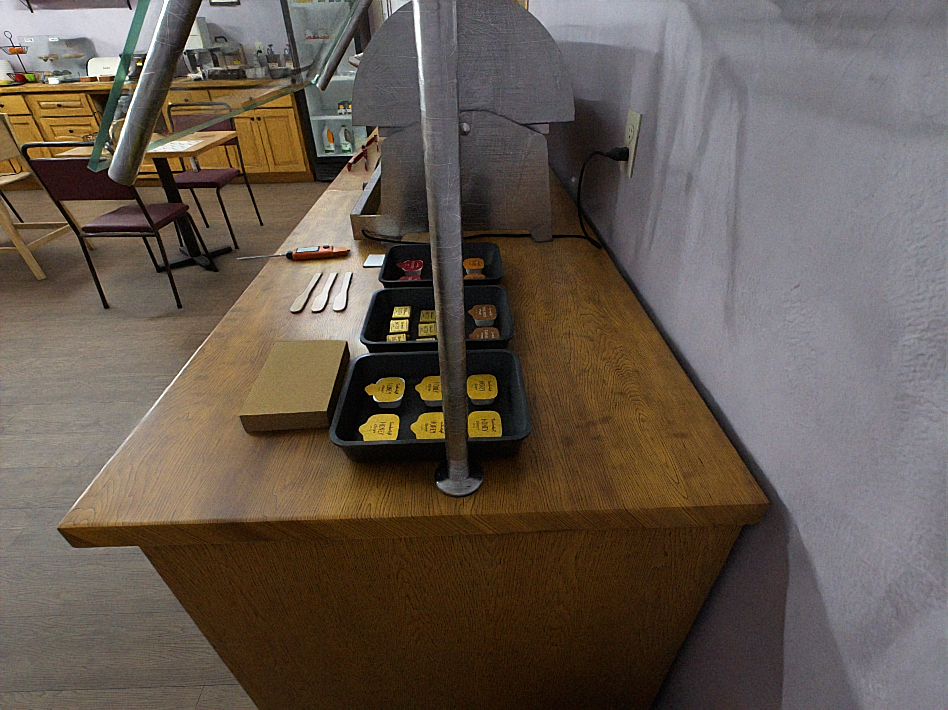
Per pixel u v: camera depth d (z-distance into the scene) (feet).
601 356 2.362
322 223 4.039
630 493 1.672
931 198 1.104
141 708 3.569
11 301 9.091
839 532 1.415
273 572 1.894
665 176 2.562
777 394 1.685
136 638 3.986
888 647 1.255
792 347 1.599
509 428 1.937
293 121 14.452
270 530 1.630
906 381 1.183
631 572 1.973
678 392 2.123
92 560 4.584
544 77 3.037
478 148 3.217
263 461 1.824
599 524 1.666
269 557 1.833
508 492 1.685
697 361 2.269
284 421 1.942
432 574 1.935
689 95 2.263
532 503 1.644
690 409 2.029
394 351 2.272
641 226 2.934
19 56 14.989
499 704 2.749
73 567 4.526
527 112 3.151
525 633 2.254
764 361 1.754
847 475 1.379
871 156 1.263
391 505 1.647
